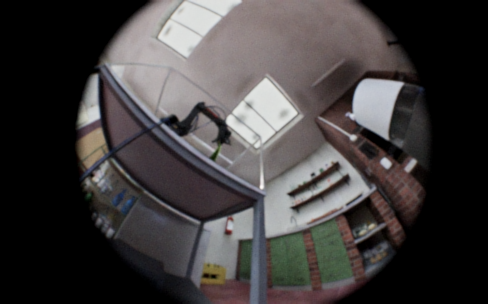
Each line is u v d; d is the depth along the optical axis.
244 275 0.823
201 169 0.347
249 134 2.596
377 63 0.961
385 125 0.167
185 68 1.473
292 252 0.823
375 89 0.176
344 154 1.491
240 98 1.874
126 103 0.195
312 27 0.972
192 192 0.522
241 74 1.625
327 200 1.430
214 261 0.958
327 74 1.443
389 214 0.306
